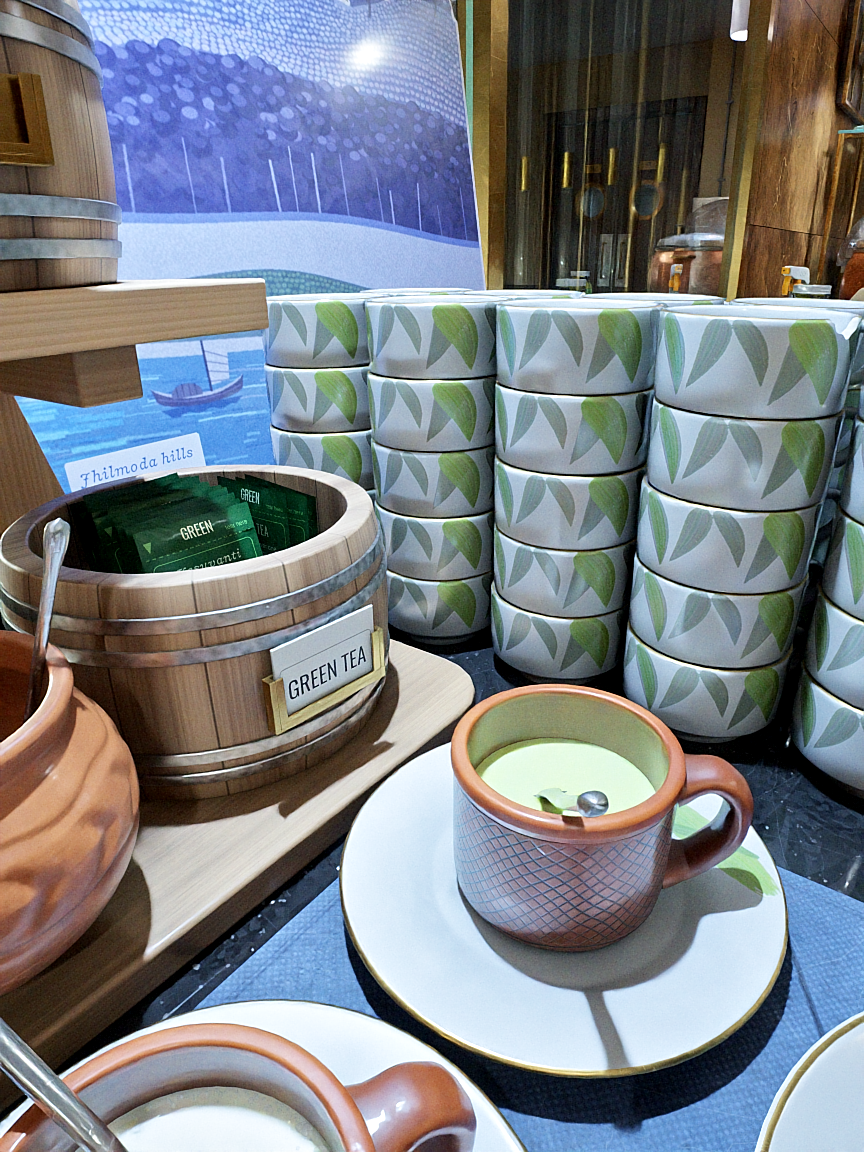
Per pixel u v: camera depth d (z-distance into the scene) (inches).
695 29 72.54
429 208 31.64
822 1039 6.75
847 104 96.95
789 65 75.48
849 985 9.87
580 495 14.71
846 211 120.07
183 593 11.04
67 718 9.06
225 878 11.05
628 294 18.75
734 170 70.47
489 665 18.25
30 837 7.87
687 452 12.75
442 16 30.95
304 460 18.72
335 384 17.88
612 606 16.07
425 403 16.03
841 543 12.44
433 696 15.64
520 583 16.11
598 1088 8.72
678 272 82.37
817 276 101.52
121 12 19.85
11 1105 8.56
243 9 23.02
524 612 16.30
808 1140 6.18
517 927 9.96
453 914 10.75
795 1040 9.18
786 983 9.95
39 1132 5.73
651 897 10.10
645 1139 8.15
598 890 9.42
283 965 10.32
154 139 21.16
